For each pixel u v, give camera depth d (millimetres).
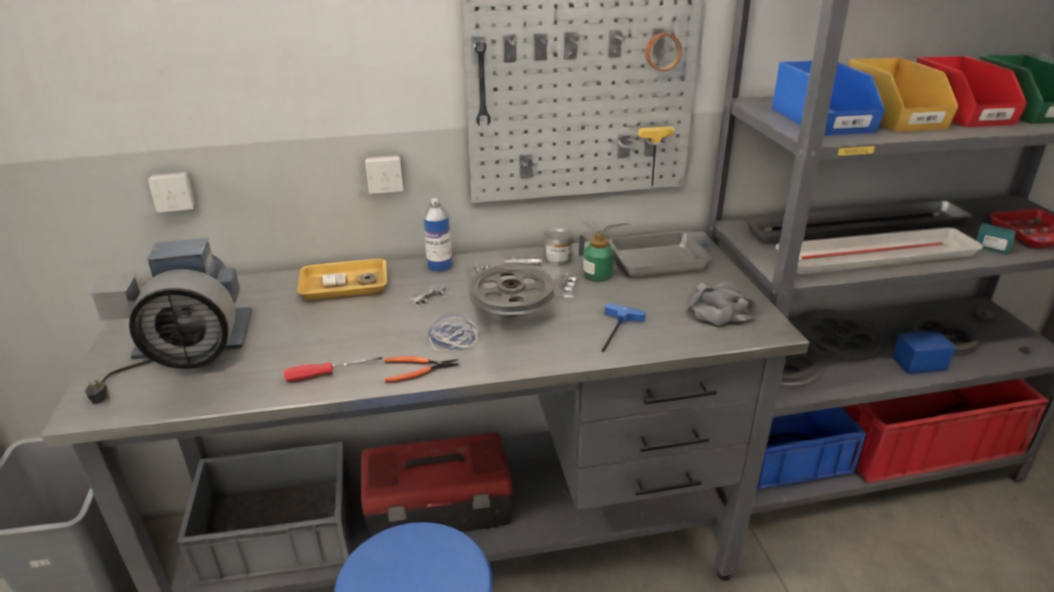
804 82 1649
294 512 1976
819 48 1452
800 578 2038
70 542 1700
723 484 1814
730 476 1803
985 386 2413
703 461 1755
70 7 1502
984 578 2018
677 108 1876
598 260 1798
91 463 1414
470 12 1657
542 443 2274
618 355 1547
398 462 1948
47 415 1987
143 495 2193
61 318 1852
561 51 1743
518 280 1689
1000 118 1681
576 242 2042
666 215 2055
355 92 1716
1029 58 1856
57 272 1788
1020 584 1995
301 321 1675
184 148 1701
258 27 1601
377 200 1864
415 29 1671
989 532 2165
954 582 2010
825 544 2143
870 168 2110
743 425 1720
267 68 1649
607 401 1595
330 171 1801
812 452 2156
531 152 1859
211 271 1521
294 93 1689
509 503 1935
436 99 1763
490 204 1932
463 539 1429
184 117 1665
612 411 1613
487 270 1730
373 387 1455
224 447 2161
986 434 2210
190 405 1406
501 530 1968
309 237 1878
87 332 1886
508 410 2303
